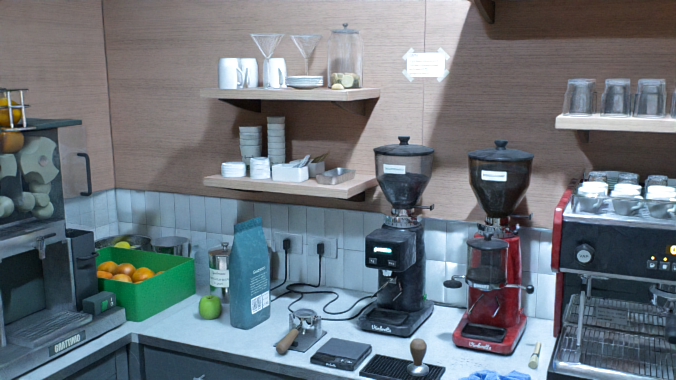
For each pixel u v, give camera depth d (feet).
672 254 4.643
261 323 6.663
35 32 7.489
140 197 8.734
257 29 7.507
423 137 6.907
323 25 7.156
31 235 5.848
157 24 8.078
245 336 6.344
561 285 5.499
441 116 6.786
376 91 6.922
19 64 7.328
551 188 6.452
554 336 5.675
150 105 8.348
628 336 5.340
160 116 8.313
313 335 6.315
